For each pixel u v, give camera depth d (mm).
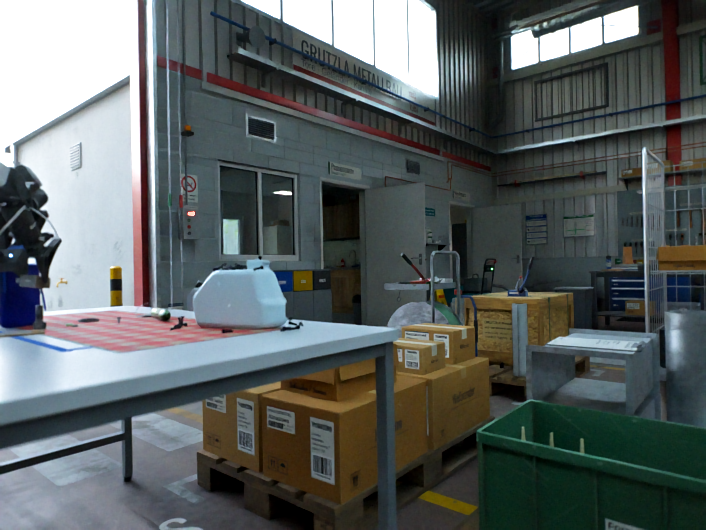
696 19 8058
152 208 4538
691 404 1566
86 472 2216
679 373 1593
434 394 2034
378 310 6994
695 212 8048
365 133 7079
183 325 1318
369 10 7376
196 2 5079
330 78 6553
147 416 3051
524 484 1240
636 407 1681
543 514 1210
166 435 2693
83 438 2672
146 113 4594
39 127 6625
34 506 1905
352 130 6856
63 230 6346
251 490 1826
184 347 965
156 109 4451
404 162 7906
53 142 6546
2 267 1138
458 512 1798
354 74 6939
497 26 10067
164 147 4744
